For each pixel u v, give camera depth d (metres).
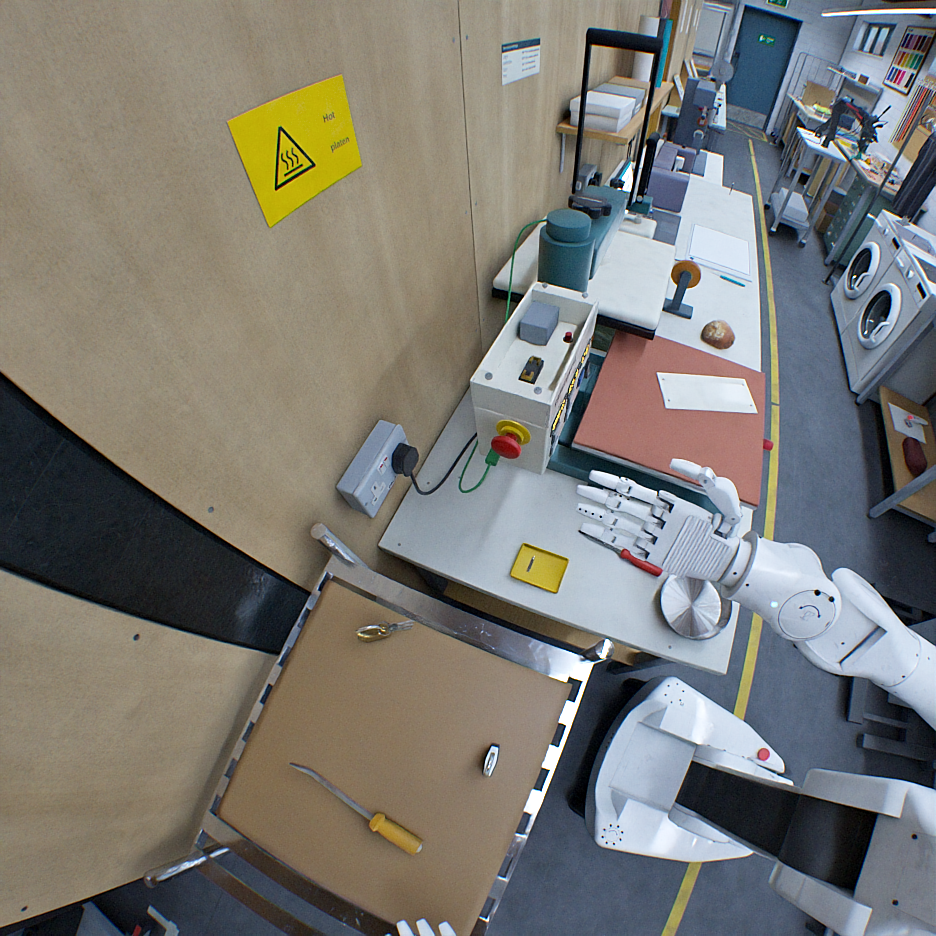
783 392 2.175
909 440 1.706
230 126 0.232
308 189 0.344
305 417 0.492
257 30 0.199
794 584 0.346
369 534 0.775
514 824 0.430
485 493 0.879
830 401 2.162
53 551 0.217
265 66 0.226
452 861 0.404
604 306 0.814
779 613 0.355
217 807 0.410
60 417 0.203
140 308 0.238
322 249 0.405
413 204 0.522
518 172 0.798
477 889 0.387
